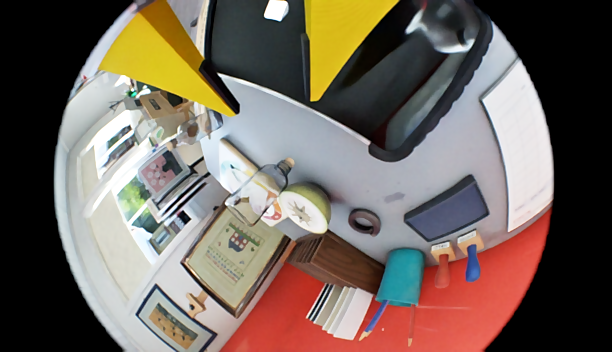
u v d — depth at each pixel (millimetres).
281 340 334
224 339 573
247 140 212
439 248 139
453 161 86
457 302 85
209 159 352
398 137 78
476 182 70
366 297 229
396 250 203
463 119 61
